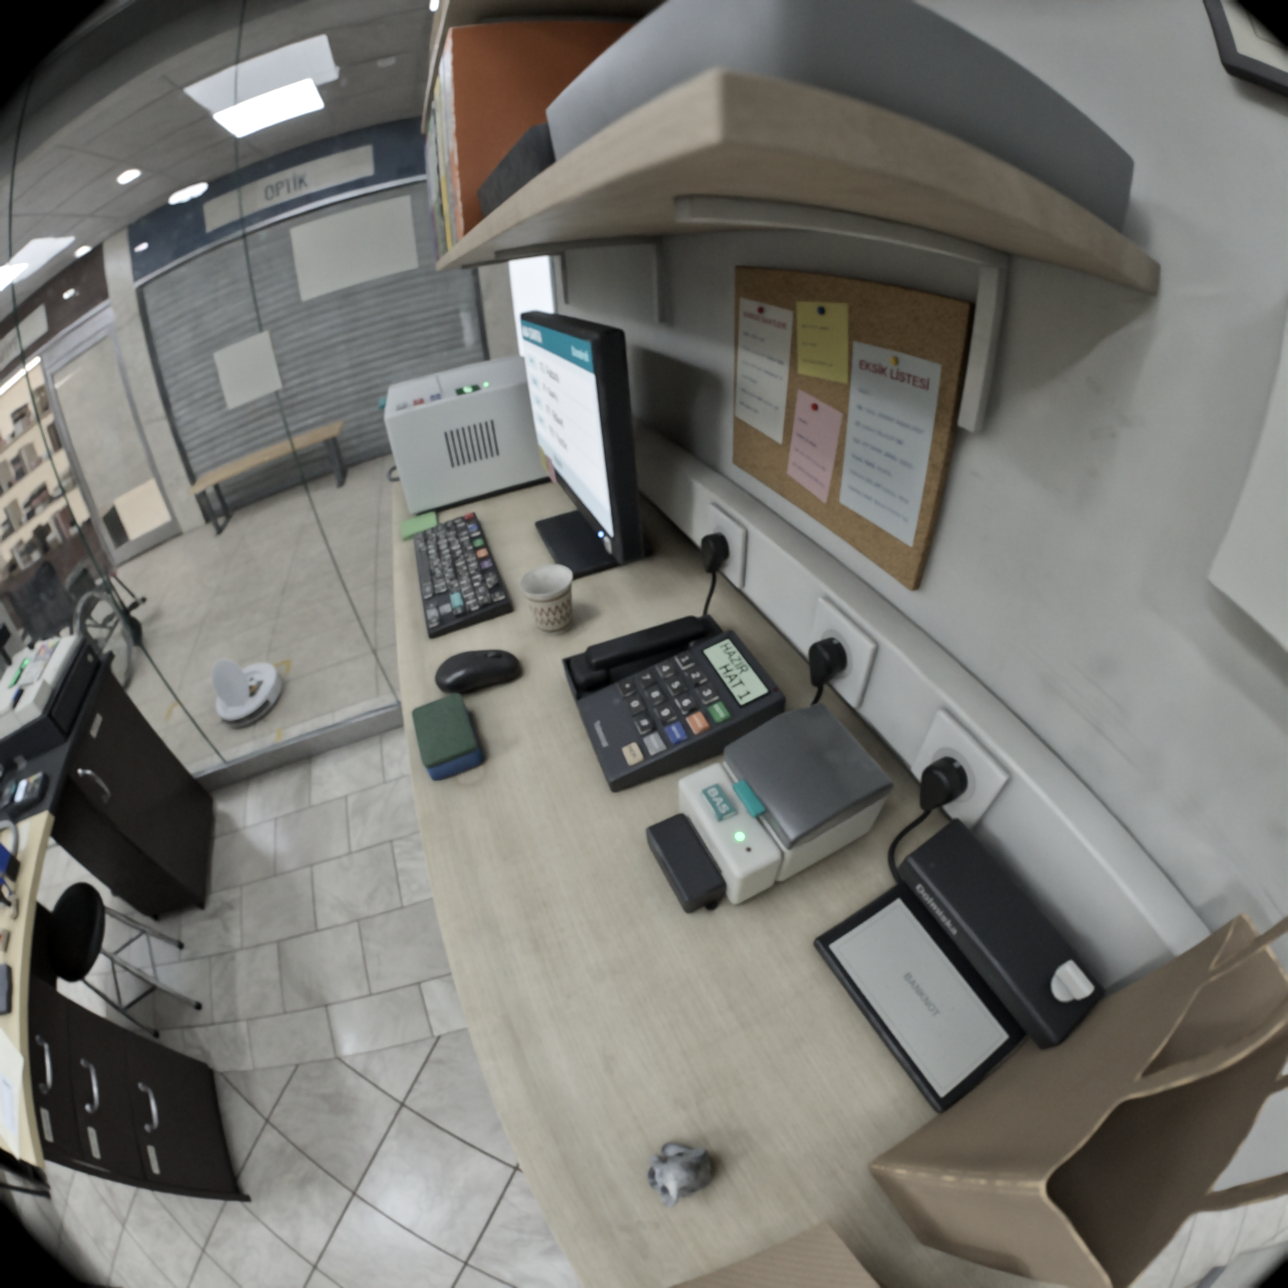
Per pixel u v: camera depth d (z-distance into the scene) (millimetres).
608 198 173
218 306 2592
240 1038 907
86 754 828
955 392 333
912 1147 247
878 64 80
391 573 2586
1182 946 216
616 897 460
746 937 427
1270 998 119
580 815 527
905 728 468
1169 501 224
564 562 853
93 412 2376
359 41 989
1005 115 96
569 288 1083
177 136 948
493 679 652
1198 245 128
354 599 2429
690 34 88
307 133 1883
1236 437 165
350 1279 446
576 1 301
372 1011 1056
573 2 303
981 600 405
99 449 2588
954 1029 329
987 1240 124
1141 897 253
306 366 3319
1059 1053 227
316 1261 457
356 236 866
